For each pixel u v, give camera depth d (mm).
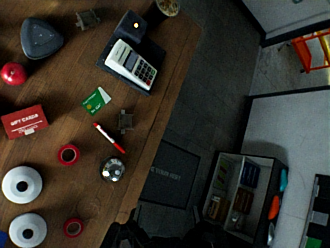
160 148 1805
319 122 1742
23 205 469
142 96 683
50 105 519
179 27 789
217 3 2364
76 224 545
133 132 659
